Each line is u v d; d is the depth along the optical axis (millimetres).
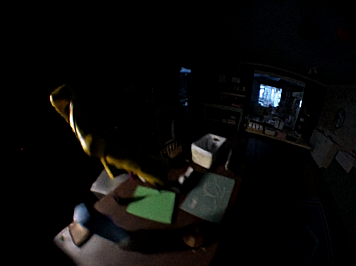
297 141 1530
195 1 517
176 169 633
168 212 360
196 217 367
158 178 291
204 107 3880
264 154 2464
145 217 308
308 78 2277
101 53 693
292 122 4413
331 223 530
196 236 215
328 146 1622
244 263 499
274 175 1779
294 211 996
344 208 503
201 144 734
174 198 434
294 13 348
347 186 645
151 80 1883
